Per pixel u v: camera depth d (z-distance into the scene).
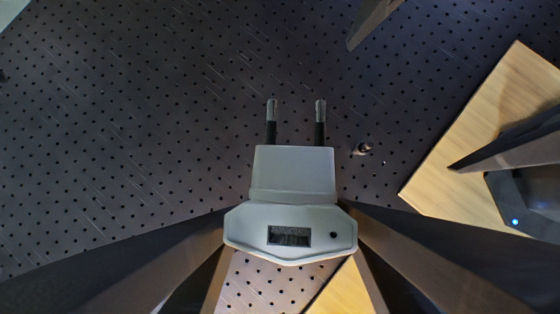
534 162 0.066
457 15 0.438
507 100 0.408
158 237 0.058
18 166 0.436
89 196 0.424
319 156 0.085
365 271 0.074
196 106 0.436
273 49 0.443
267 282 0.396
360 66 0.433
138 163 0.428
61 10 0.470
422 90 0.429
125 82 0.447
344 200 0.092
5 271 0.414
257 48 0.445
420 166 0.401
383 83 0.428
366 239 0.070
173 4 0.462
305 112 0.427
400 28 0.439
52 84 0.452
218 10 0.457
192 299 0.066
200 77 0.442
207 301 0.067
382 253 0.061
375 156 0.414
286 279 0.396
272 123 0.092
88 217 0.420
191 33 0.453
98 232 0.416
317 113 0.091
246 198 0.414
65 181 0.429
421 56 0.432
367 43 0.438
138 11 0.463
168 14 0.460
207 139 0.428
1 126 0.446
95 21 0.464
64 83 0.451
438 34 0.435
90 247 0.414
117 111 0.441
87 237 0.416
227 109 0.433
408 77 0.428
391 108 0.423
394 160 0.412
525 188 0.368
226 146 0.426
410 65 0.430
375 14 0.081
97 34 0.461
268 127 0.092
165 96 0.440
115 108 0.441
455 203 0.392
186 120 0.434
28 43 0.464
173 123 0.434
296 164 0.085
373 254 0.075
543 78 0.410
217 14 0.456
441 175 0.398
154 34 0.456
